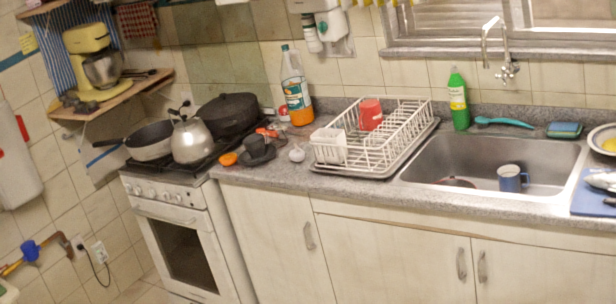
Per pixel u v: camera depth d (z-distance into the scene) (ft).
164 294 10.770
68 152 10.029
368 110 7.524
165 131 9.195
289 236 7.714
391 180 6.594
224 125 8.347
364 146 7.043
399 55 7.530
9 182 8.819
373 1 6.782
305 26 7.895
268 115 9.174
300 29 8.363
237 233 8.335
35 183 9.113
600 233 5.170
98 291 10.636
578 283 5.537
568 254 5.473
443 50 7.157
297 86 8.257
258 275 8.511
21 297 9.291
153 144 8.346
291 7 7.787
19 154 8.923
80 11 9.818
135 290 11.069
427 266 6.595
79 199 10.263
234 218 8.217
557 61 6.462
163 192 8.312
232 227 8.404
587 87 6.374
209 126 8.494
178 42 9.922
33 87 9.376
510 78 6.533
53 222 9.835
